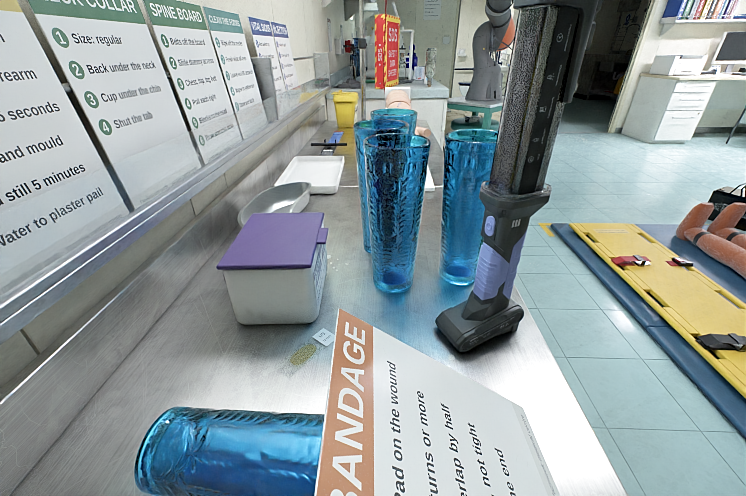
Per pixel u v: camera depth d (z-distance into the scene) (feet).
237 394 1.123
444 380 0.910
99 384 1.143
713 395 3.850
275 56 2.778
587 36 0.837
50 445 0.977
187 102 1.525
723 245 6.031
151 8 1.344
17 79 0.837
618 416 3.750
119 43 1.167
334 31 6.553
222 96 1.847
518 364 1.214
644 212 8.275
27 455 0.914
